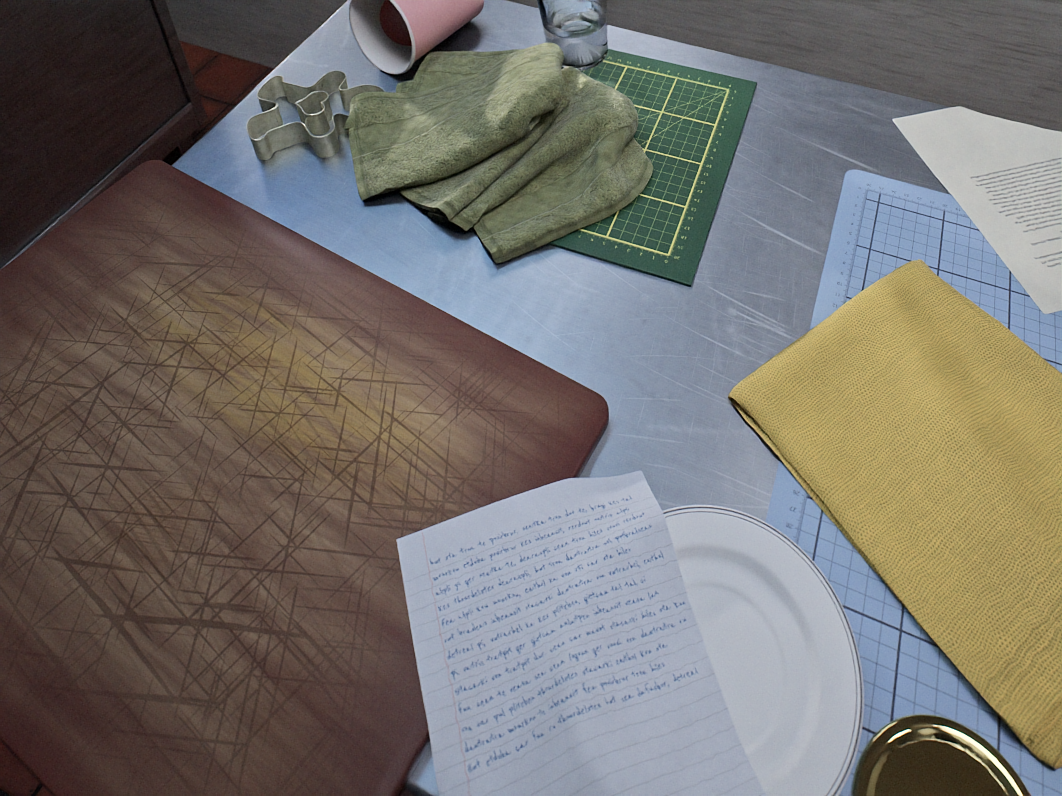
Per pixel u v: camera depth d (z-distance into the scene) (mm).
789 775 412
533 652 459
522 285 654
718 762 422
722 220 702
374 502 518
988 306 633
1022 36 1413
